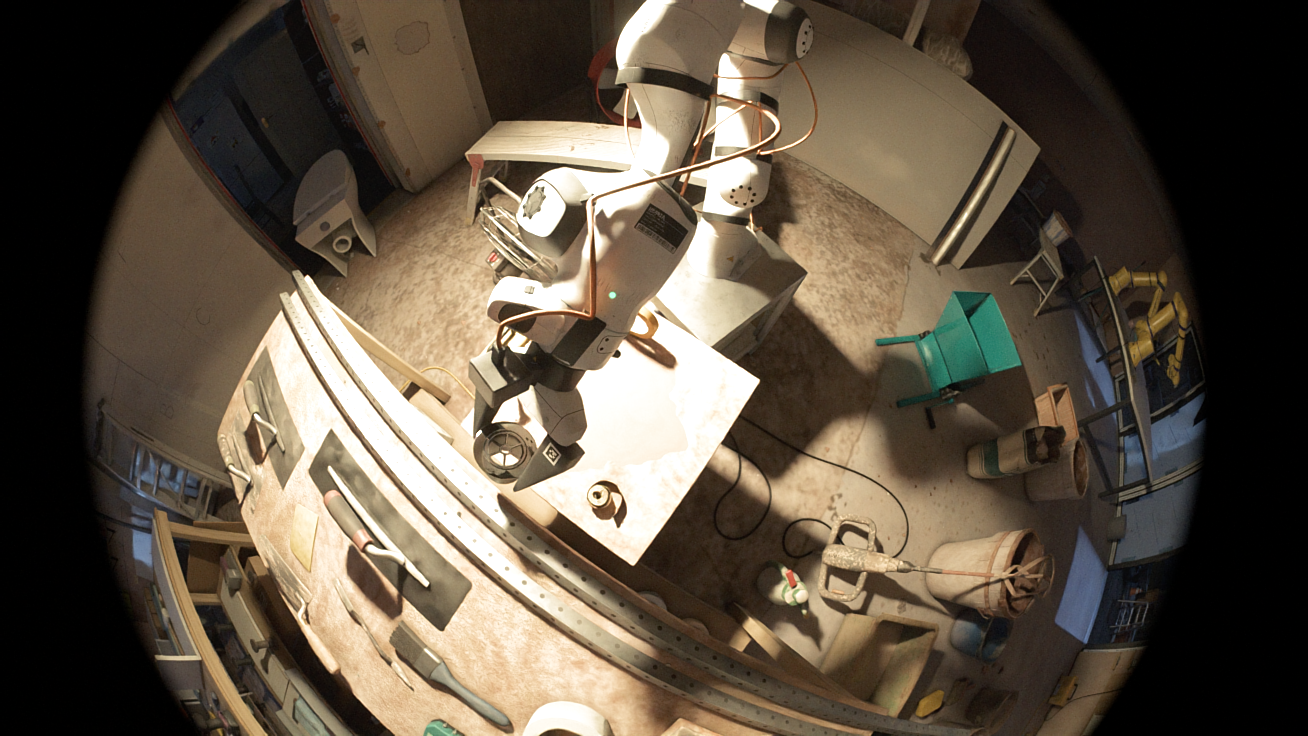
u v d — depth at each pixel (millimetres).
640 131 1253
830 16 1018
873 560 976
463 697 333
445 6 866
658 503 648
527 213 292
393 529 426
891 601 1083
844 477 1268
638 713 353
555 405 335
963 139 1105
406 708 319
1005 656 851
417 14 788
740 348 1275
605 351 316
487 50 1384
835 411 1358
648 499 650
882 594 1098
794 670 540
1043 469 1074
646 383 724
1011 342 1042
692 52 230
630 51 238
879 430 1332
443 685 347
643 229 252
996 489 1222
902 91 1157
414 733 300
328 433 469
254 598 688
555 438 342
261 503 409
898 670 844
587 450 678
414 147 1525
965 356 1125
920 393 1393
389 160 1529
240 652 678
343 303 1516
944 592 958
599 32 1867
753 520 1217
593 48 2000
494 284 1532
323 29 468
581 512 639
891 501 1230
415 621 381
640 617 397
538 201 283
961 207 1357
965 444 1308
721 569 1158
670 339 758
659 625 396
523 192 1750
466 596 403
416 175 1687
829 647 1035
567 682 367
